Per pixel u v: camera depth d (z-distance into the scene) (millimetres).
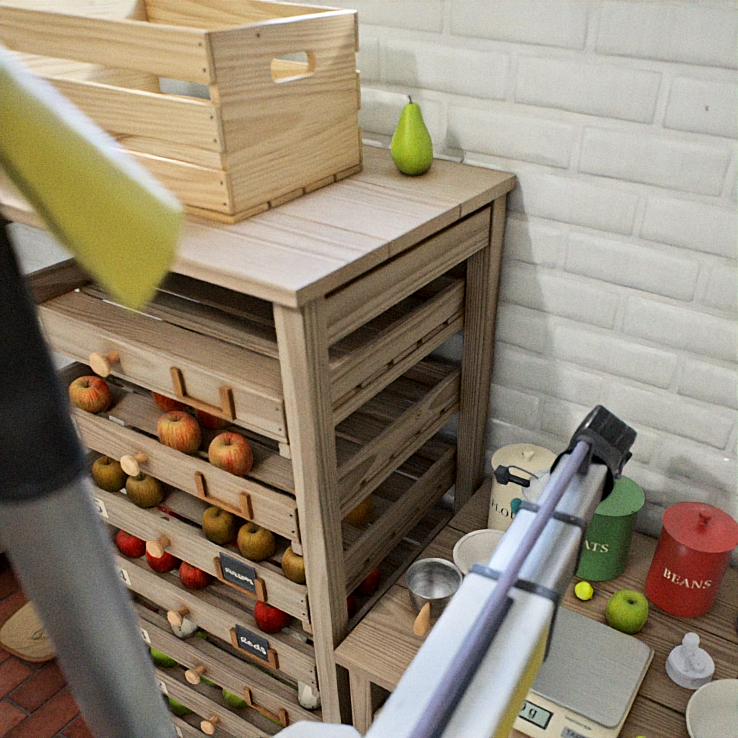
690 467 1250
